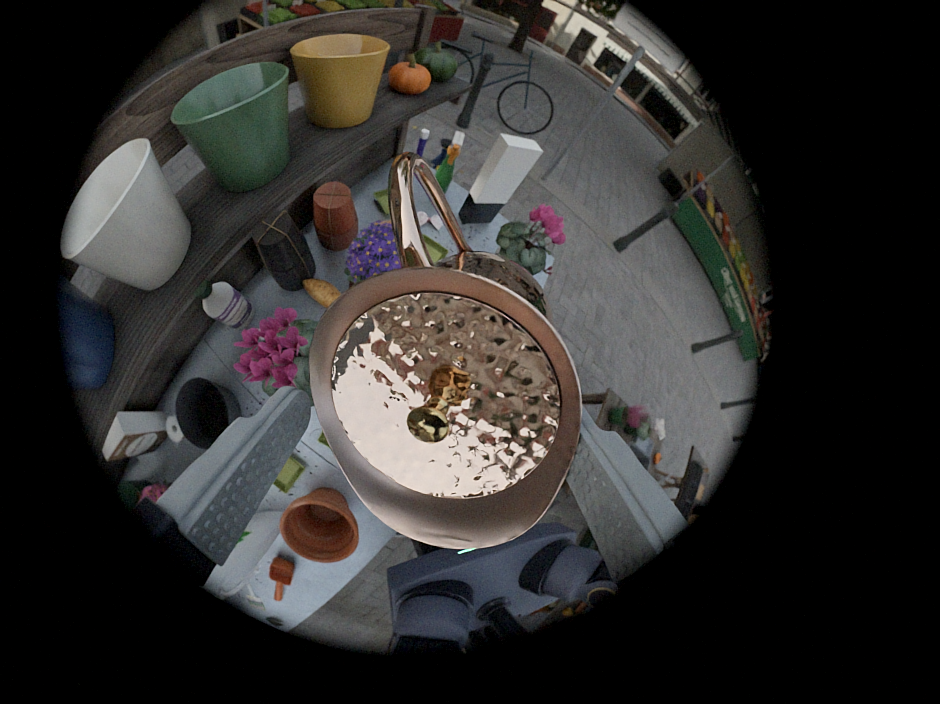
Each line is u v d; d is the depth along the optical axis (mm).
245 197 238
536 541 324
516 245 539
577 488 53
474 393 86
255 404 442
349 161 584
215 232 216
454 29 3599
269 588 253
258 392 453
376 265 385
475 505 81
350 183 664
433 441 78
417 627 159
